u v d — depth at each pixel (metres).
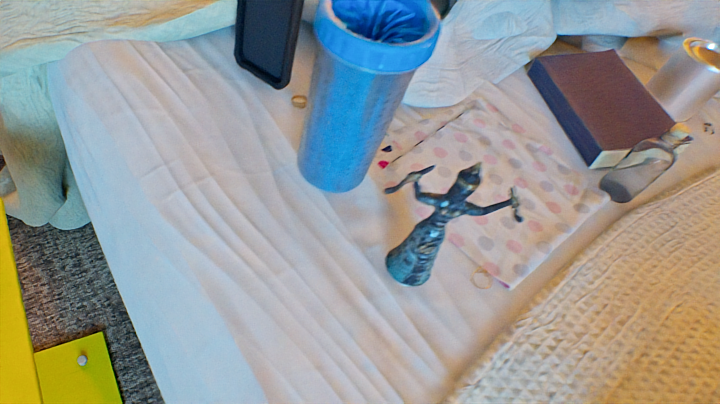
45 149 0.760
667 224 0.558
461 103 0.638
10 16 0.615
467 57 0.686
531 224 0.530
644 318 0.478
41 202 0.895
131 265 0.501
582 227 0.544
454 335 0.446
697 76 0.631
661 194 0.585
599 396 0.425
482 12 0.700
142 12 0.606
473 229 0.514
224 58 0.622
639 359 0.452
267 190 0.510
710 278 0.521
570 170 0.585
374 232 0.500
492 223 0.522
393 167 0.550
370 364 0.417
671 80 0.655
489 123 0.616
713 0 0.718
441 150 0.575
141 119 0.533
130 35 0.598
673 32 0.723
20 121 0.697
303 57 0.645
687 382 0.446
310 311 0.435
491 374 0.423
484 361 0.428
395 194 0.531
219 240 0.460
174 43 0.615
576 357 0.443
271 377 0.397
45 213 0.959
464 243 0.504
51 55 0.600
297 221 0.493
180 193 0.486
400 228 0.507
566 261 0.513
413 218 0.516
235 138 0.545
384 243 0.494
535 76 0.679
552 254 0.516
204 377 0.418
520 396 0.415
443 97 0.622
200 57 0.611
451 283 0.477
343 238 0.490
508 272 0.488
